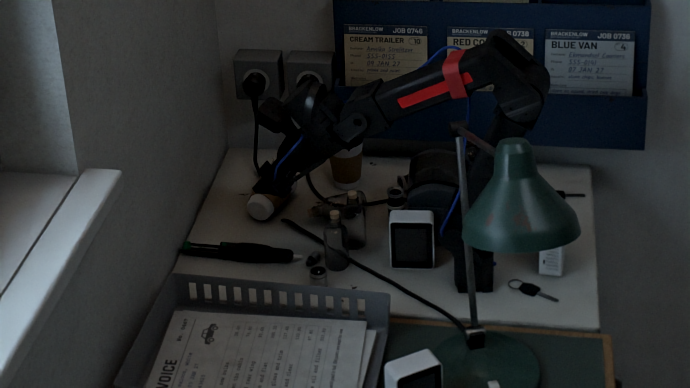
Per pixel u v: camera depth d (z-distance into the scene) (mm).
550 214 1370
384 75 2148
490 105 2105
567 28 2053
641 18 2019
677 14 2048
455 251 1820
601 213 2236
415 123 2151
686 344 2315
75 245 1425
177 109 2002
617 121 2068
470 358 1681
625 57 2045
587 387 1654
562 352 1721
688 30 2056
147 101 1845
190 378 1702
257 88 2180
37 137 1560
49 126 1549
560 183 2120
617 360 2363
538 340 1748
